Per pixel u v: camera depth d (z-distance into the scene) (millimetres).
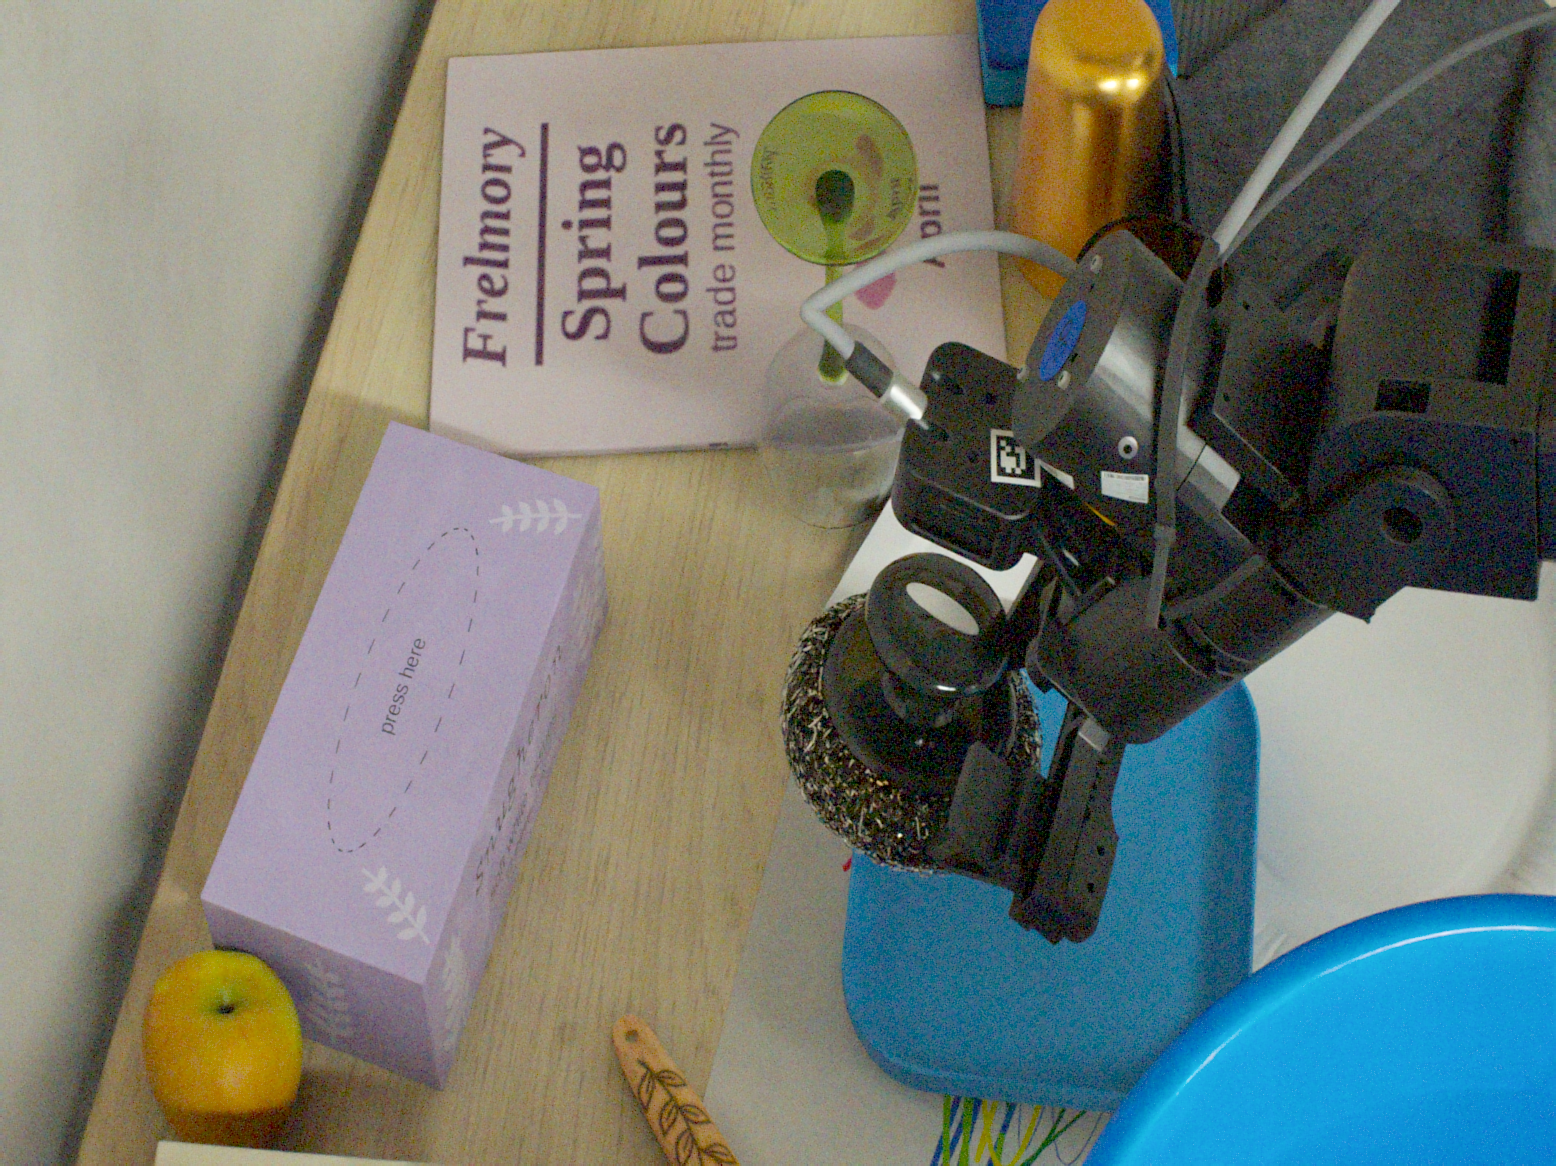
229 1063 1073
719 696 1237
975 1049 1144
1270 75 1404
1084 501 856
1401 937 778
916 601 1002
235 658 1250
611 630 1255
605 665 1246
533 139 1396
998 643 1002
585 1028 1156
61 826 1126
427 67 1429
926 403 900
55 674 1101
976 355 912
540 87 1413
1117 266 841
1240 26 1434
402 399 1322
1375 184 1369
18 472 1040
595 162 1387
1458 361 791
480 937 1155
